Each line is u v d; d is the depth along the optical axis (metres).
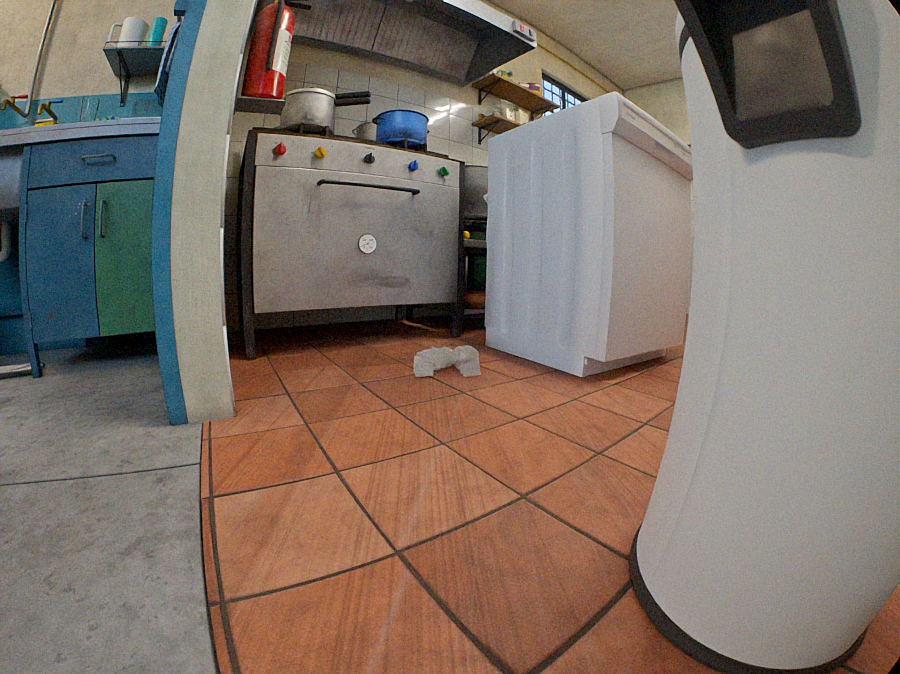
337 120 1.774
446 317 2.339
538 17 2.301
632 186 0.932
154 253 0.544
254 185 1.066
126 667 0.143
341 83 1.728
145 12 0.974
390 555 0.361
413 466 0.561
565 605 0.280
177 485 0.423
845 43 0.079
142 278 0.946
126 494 0.368
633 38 2.320
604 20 2.164
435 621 0.269
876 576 0.098
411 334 1.722
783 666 0.129
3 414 0.461
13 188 0.594
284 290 1.181
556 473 0.536
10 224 0.734
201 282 0.614
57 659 0.116
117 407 0.646
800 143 0.131
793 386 0.156
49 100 0.751
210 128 0.556
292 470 0.519
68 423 0.516
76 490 0.335
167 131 0.503
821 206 0.128
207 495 0.419
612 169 0.876
